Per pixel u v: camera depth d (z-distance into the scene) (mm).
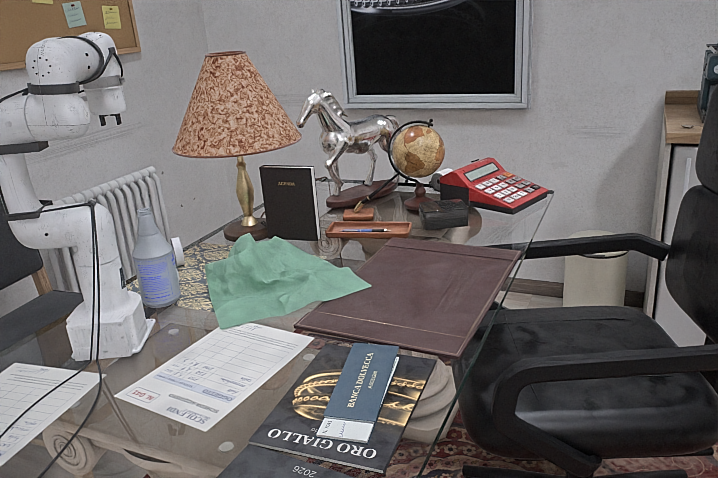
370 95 2886
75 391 1058
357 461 838
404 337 1135
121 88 1272
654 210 2382
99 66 1157
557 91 2553
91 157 2564
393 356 1035
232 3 3032
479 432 1286
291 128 1614
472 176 1839
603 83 2470
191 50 3068
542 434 1204
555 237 2777
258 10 2987
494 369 1407
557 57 2507
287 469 833
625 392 1294
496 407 1178
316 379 1029
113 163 2674
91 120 2547
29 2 2238
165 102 2932
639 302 2712
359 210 1806
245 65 1551
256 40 3049
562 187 2684
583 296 2515
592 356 1142
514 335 1527
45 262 2405
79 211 1107
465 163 2828
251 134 1515
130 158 2761
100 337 1136
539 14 2478
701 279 1416
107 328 1131
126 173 2747
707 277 1391
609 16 2378
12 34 2189
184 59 3027
